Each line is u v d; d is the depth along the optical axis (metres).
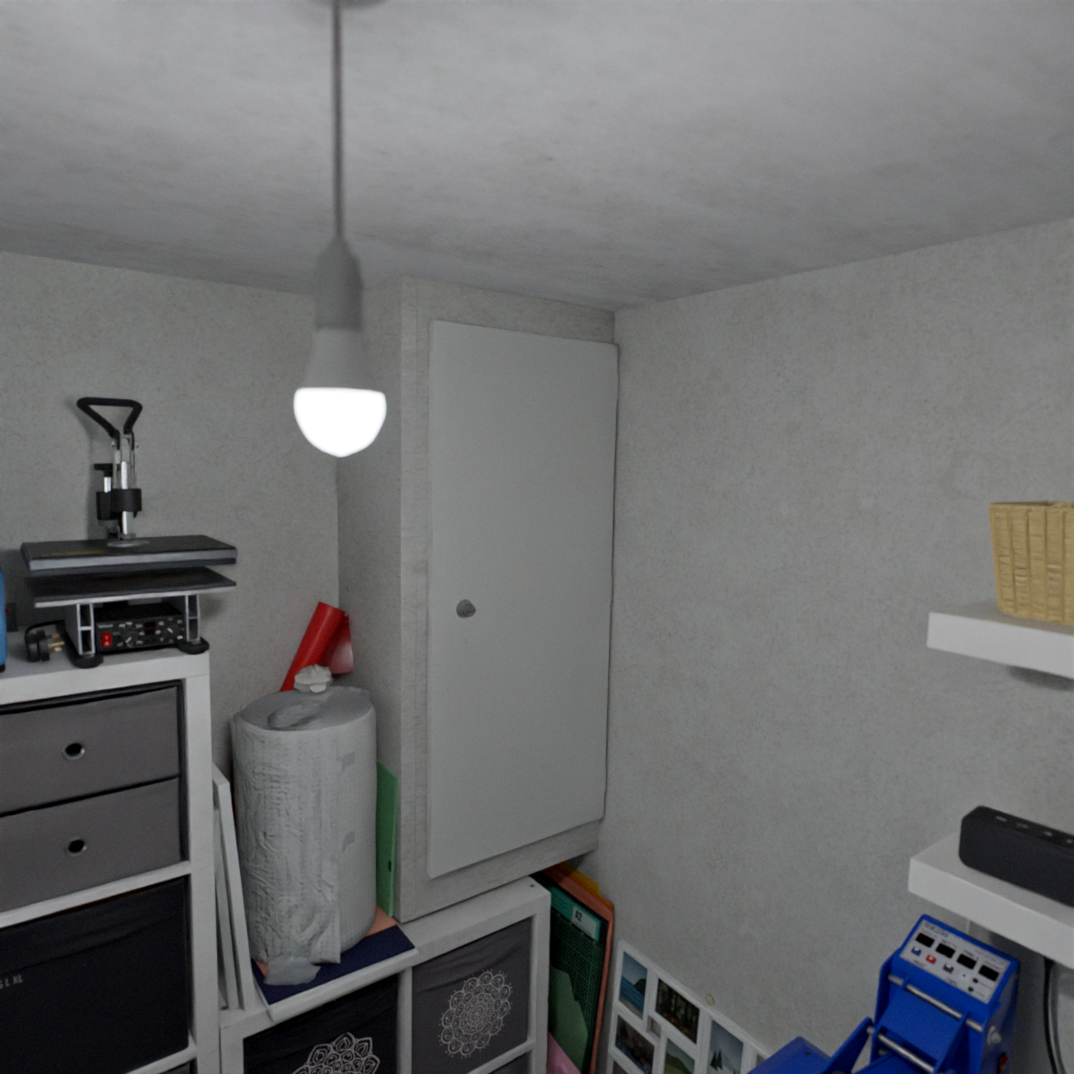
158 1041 1.339
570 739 1.893
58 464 1.504
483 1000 1.768
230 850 1.385
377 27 0.646
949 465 1.257
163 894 1.317
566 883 2.118
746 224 1.165
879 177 0.963
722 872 1.688
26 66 0.724
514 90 0.752
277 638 1.799
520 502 1.731
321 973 1.497
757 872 1.611
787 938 1.559
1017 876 0.997
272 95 0.773
